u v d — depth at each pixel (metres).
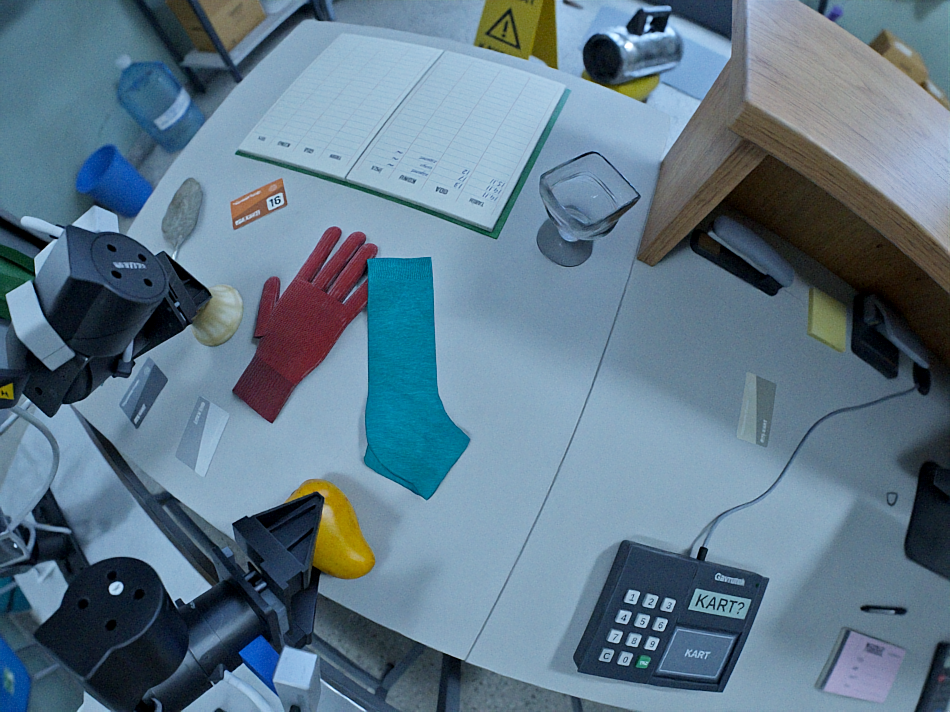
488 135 0.445
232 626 0.199
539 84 0.467
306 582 0.230
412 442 0.376
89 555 0.403
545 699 0.935
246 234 0.433
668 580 0.317
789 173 0.336
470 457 0.377
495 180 0.429
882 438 0.368
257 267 0.423
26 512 0.247
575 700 0.450
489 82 0.468
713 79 1.446
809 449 0.369
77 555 0.392
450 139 0.444
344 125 0.453
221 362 0.399
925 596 0.310
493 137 0.444
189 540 0.450
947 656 0.266
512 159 0.436
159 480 0.370
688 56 1.482
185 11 1.008
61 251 0.138
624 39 1.020
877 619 0.311
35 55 0.693
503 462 0.375
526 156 0.437
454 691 0.512
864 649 0.297
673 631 0.308
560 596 0.345
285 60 0.508
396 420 0.378
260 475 0.373
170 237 0.429
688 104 1.404
